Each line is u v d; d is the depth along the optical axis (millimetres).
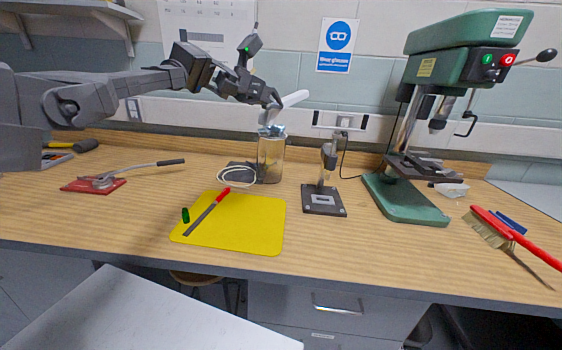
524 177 1029
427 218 662
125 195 717
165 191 755
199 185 809
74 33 920
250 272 486
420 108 615
